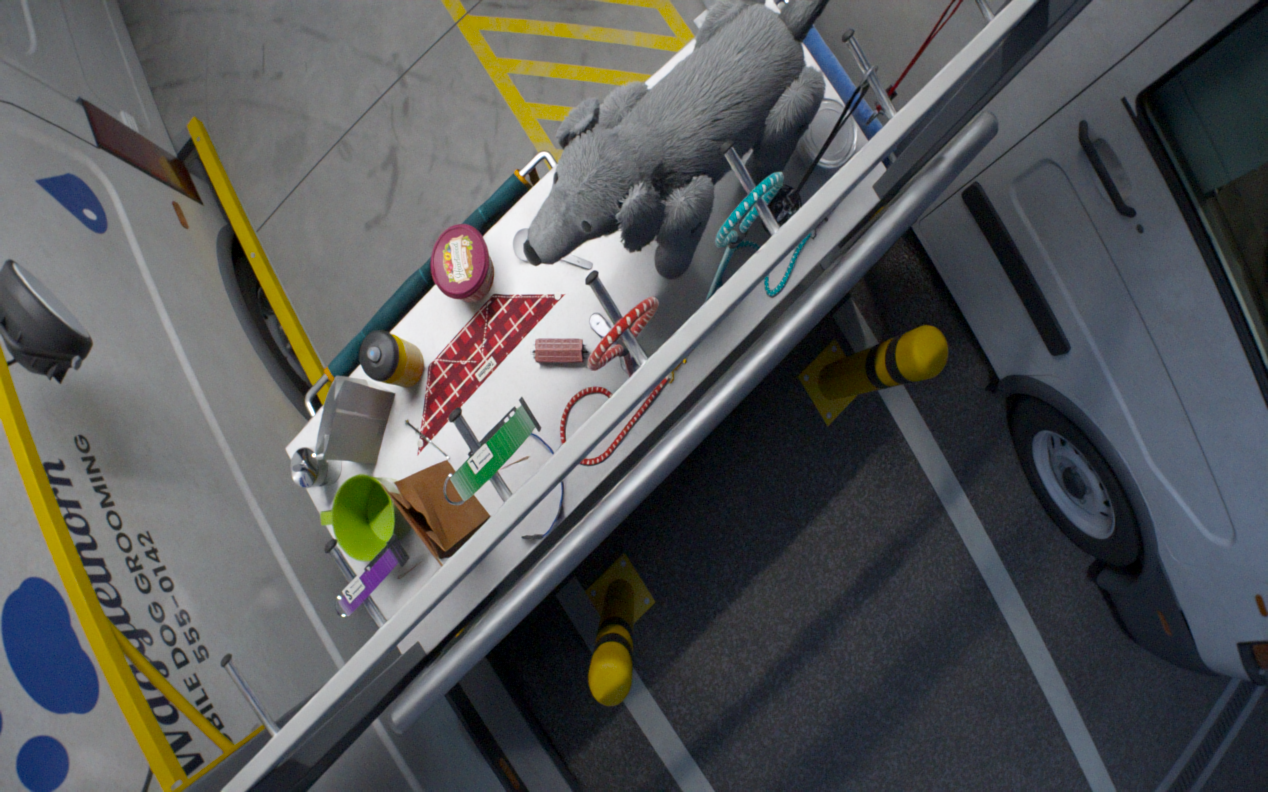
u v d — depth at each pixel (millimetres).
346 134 2202
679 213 1059
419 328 1373
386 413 1352
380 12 2219
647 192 933
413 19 2218
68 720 770
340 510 1237
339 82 2209
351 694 1089
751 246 1372
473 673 2188
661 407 1368
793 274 1378
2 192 1087
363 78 2210
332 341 2175
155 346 1439
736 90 1032
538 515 1359
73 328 848
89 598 695
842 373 2377
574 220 948
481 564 1356
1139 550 2132
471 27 2216
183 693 1005
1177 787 2646
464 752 1802
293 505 1693
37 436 953
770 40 1033
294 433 1927
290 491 1717
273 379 1979
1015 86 1581
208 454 1445
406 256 2186
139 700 693
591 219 943
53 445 982
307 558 1616
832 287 1104
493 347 1371
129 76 2066
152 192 1767
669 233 1078
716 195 1384
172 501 1226
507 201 1446
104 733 819
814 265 1379
